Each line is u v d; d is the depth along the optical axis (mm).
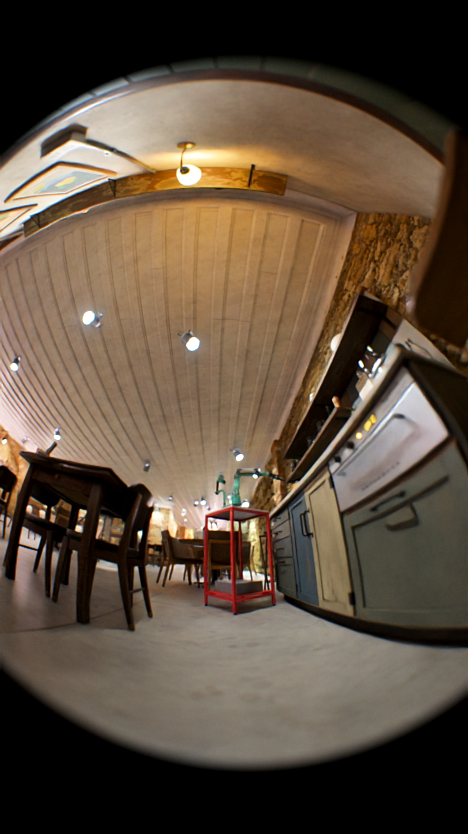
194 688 179
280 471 3362
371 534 566
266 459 4637
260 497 5151
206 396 3132
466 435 306
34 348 1988
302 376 2755
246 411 3444
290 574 1231
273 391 3120
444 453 341
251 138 311
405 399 489
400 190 395
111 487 933
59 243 1059
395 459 514
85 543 612
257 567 4968
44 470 769
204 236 1467
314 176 639
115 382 2737
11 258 816
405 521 432
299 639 518
